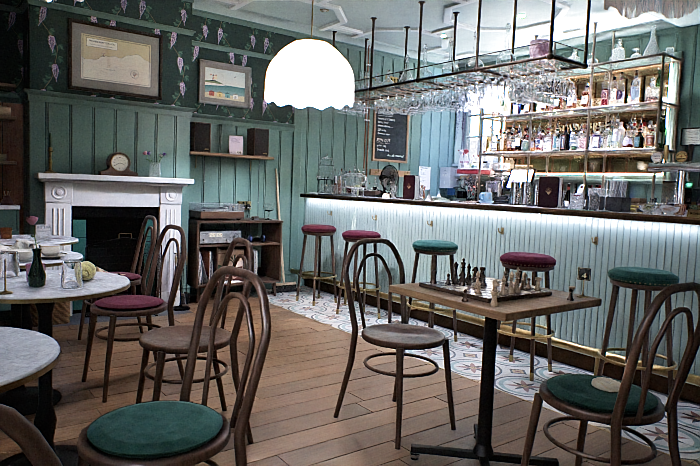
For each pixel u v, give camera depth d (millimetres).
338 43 6550
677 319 3294
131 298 3181
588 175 6216
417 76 5333
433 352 4061
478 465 2408
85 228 4782
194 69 5591
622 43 5926
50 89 4556
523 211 4049
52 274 2337
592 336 3713
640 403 1775
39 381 2174
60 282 2168
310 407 2966
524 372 3688
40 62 4499
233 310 5146
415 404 3066
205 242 5401
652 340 3408
